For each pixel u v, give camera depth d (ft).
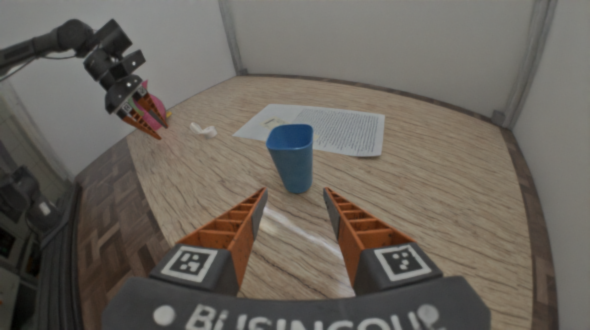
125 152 1.764
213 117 1.949
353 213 0.367
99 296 0.528
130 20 1.573
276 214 0.897
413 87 1.801
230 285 0.213
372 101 1.733
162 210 0.993
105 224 0.929
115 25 0.641
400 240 0.258
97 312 0.456
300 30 2.226
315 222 0.835
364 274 0.207
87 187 1.342
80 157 1.658
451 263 0.550
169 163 1.384
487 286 0.414
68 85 1.226
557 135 0.459
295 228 0.825
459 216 0.695
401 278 0.166
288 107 1.825
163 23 1.996
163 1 1.798
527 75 0.757
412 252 0.206
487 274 0.449
